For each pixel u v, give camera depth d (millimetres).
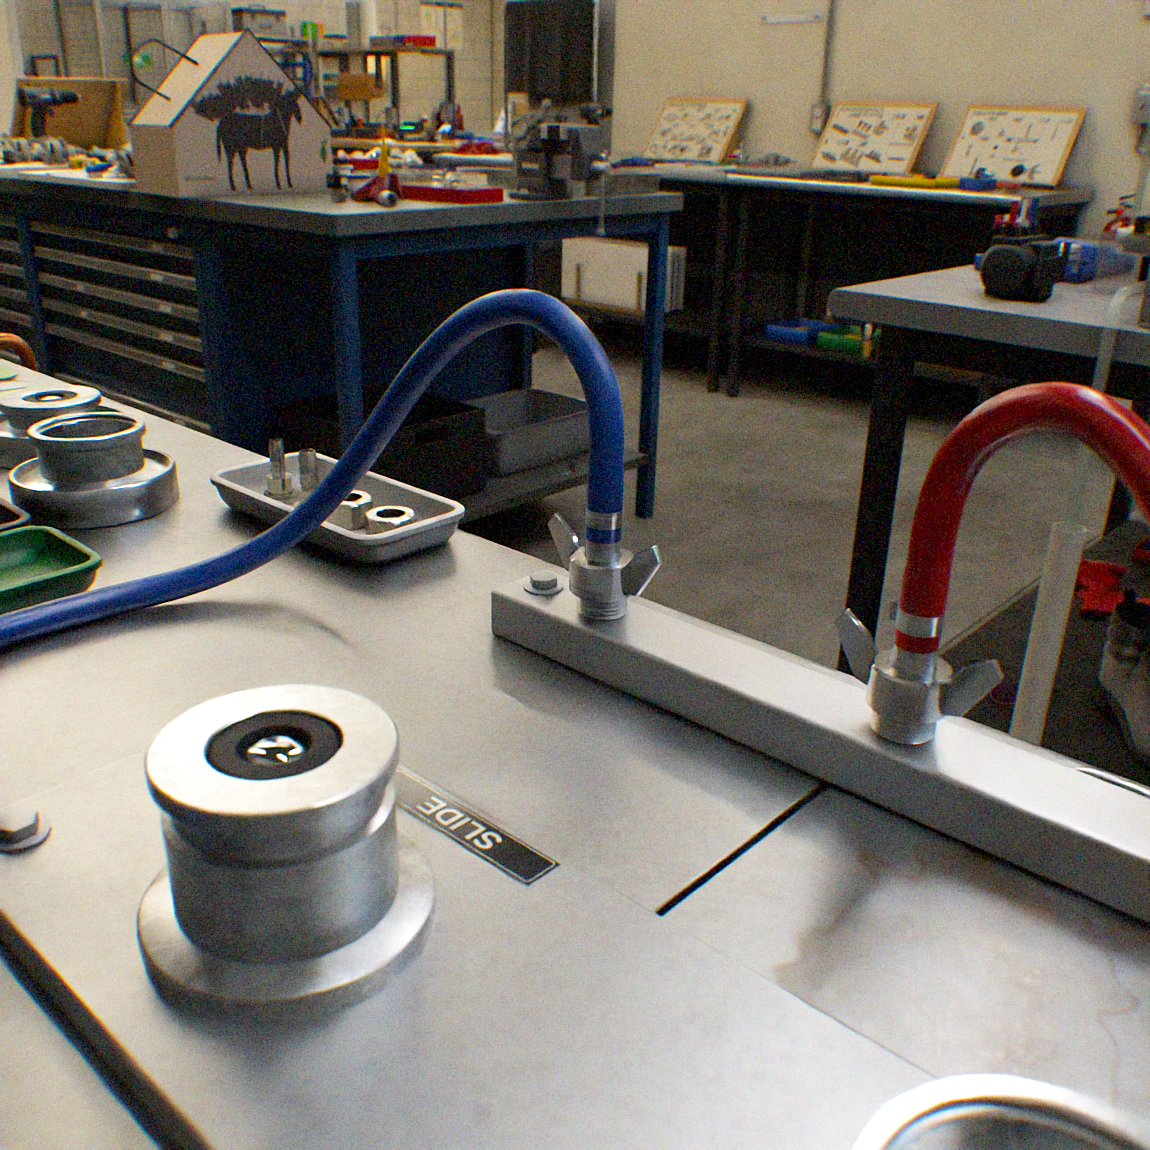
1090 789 354
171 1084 251
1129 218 4053
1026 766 366
